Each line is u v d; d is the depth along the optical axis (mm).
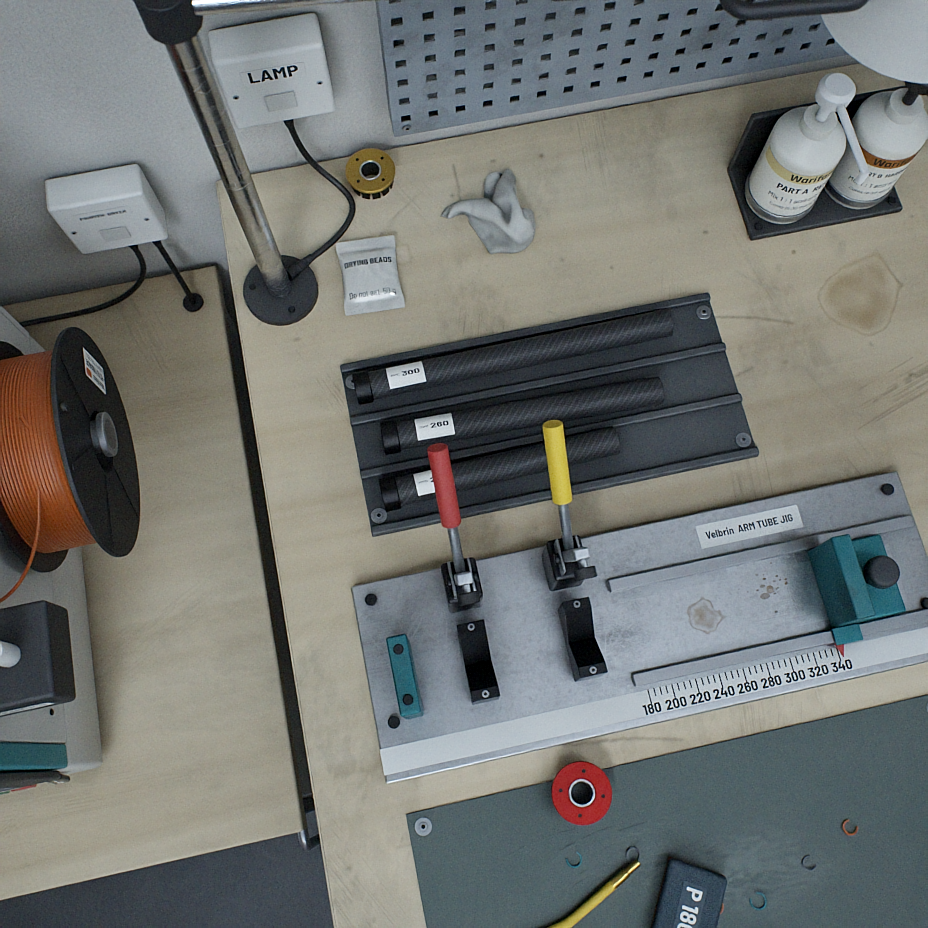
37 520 786
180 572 1008
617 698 814
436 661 823
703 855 791
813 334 926
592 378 909
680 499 879
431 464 726
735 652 818
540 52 859
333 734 819
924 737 818
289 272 917
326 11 798
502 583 842
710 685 818
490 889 783
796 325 929
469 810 800
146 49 795
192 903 1604
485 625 832
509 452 864
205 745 959
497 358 887
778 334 926
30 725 797
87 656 955
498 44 838
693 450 889
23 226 983
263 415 900
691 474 886
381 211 962
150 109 862
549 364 913
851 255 951
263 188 969
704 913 759
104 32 769
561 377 903
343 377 908
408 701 753
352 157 954
